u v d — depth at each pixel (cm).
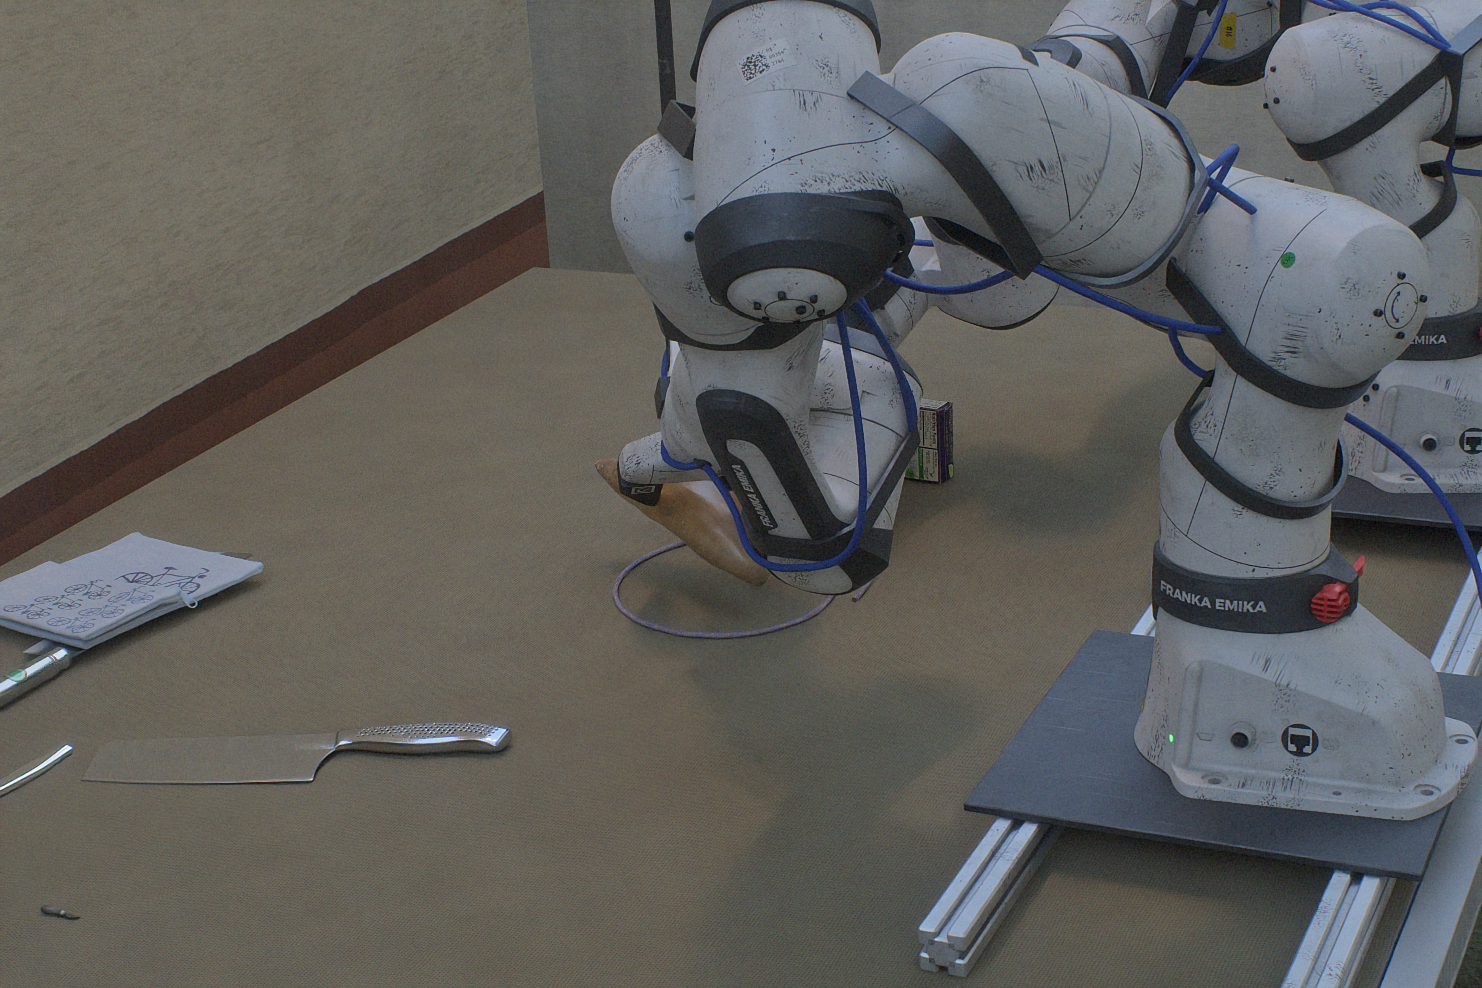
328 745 186.9
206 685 199.7
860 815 173.9
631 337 280.0
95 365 246.8
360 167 290.6
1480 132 210.7
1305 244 152.1
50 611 209.7
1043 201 145.0
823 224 140.9
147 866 172.5
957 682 192.9
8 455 235.5
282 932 163.3
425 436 252.6
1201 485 162.7
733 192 142.5
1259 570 163.4
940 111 141.6
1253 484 161.2
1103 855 167.0
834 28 146.0
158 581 217.0
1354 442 218.3
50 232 238.6
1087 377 258.9
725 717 189.4
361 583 217.6
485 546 224.1
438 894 166.8
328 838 174.9
